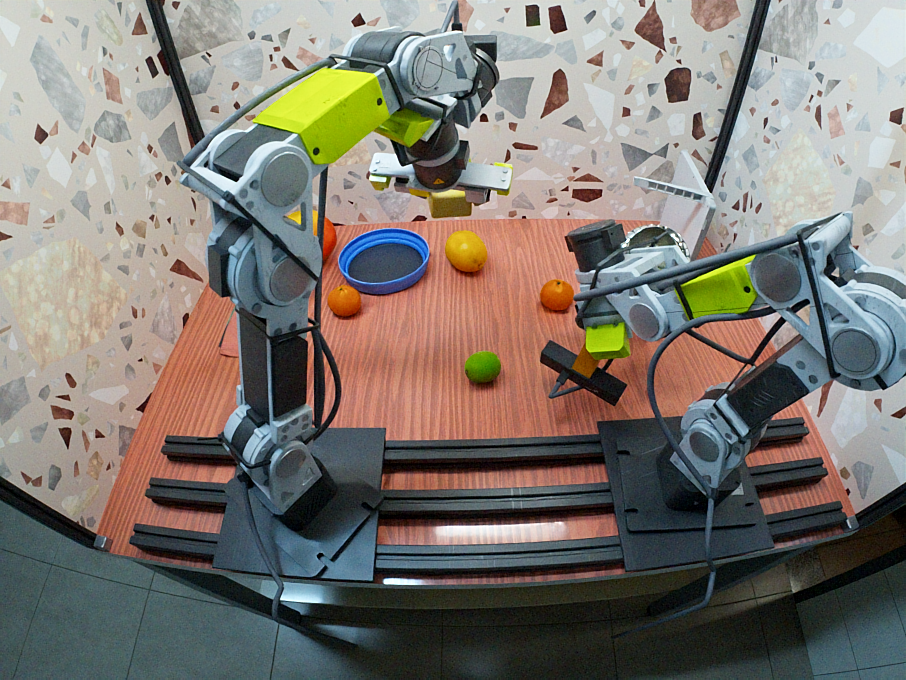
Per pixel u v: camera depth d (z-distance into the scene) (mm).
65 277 482
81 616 1068
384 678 1027
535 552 480
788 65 566
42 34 378
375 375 692
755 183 721
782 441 567
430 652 1075
